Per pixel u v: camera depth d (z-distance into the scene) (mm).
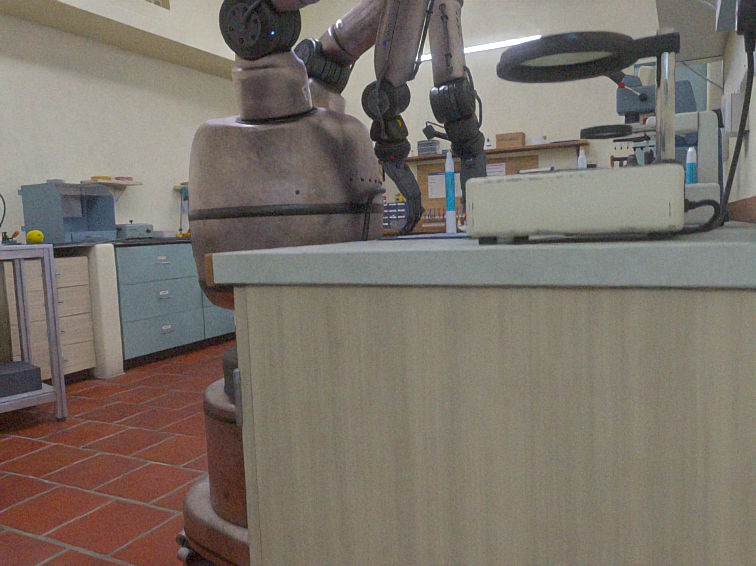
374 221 1208
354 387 582
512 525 524
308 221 1107
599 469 487
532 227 541
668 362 457
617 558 488
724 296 436
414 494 564
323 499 611
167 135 4580
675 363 454
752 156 1265
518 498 520
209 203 1140
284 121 1083
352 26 1302
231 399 1200
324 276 573
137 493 1967
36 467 2227
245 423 651
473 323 522
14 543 1673
